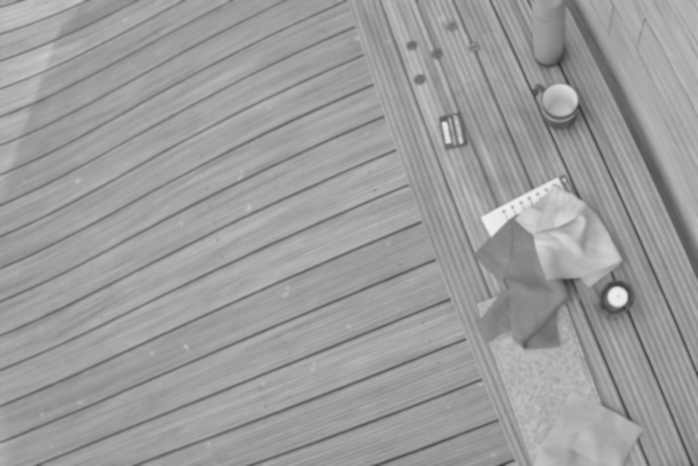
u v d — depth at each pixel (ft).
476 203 4.622
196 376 6.861
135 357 6.898
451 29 4.903
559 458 4.213
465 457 6.715
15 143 7.499
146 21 7.869
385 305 7.043
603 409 4.303
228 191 7.320
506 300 4.434
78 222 7.250
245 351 6.929
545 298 4.381
